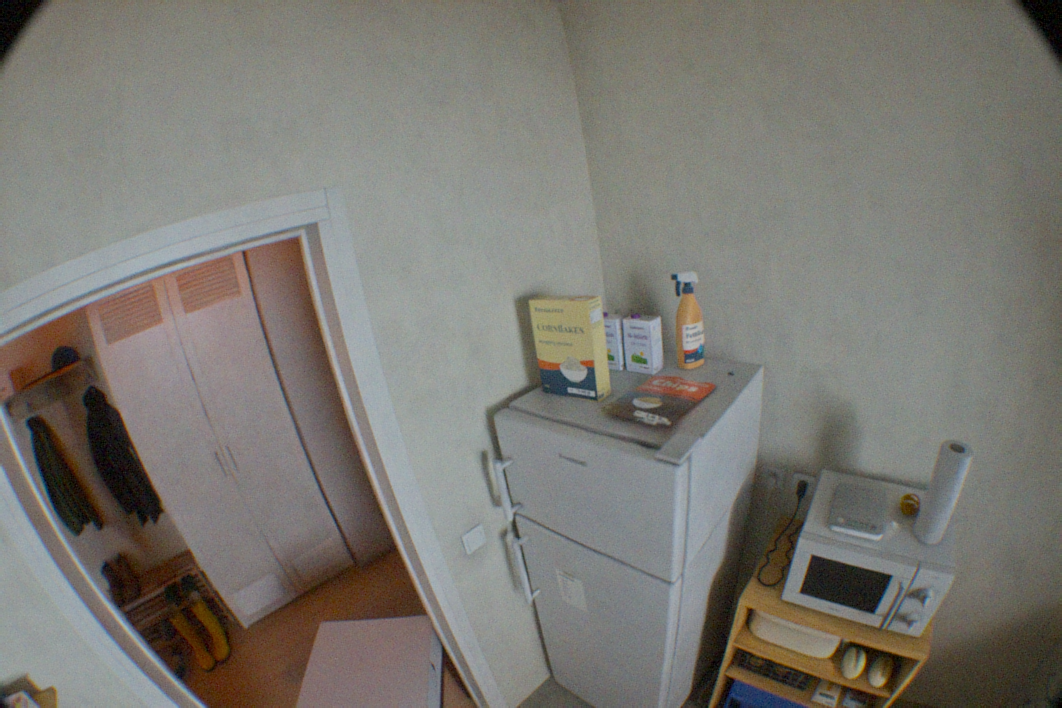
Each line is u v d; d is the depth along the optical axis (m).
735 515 1.221
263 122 0.668
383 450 0.994
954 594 0.883
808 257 1.013
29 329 0.442
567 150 1.310
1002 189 0.548
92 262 0.479
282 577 2.234
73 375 1.534
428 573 1.140
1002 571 0.736
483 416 1.228
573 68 1.256
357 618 2.181
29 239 0.377
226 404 1.931
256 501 2.098
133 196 0.520
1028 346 0.607
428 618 1.431
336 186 0.806
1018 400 0.658
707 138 1.076
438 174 0.995
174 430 1.729
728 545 1.239
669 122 1.131
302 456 2.288
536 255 1.283
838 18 0.658
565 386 1.182
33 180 0.353
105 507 1.720
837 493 0.972
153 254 0.566
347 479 2.428
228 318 1.882
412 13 0.826
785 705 1.080
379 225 0.911
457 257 1.082
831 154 0.854
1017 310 0.612
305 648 1.956
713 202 1.149
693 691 1.510
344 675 1.186
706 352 1.357
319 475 2.292
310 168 0.767
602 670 1.320
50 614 0.415
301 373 2.147
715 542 1.109
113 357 1.451
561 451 1.025
